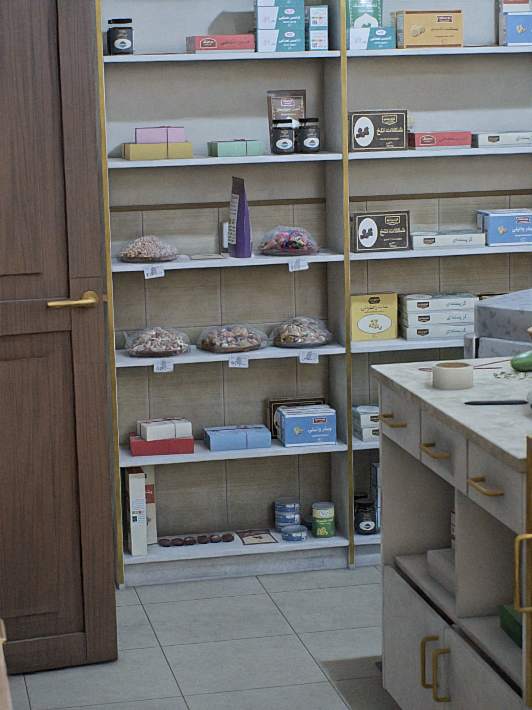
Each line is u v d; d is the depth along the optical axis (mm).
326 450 5460
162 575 5437
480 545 3641
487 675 3390
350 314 5533
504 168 5673
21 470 4567
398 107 5563
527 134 5462
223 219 5503
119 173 5409
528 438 3079
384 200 5601
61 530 4636
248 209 5327
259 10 5228
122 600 5284
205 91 5423
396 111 5373
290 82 5475
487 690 3396
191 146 5259
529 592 3122
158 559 5403
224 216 5502
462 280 5707
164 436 5395
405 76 5551
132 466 5490
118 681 4587
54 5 4410
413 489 4114
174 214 5467
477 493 3384
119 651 4823
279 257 5340
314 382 5657
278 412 5528
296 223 5556
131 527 5397
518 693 3717
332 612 5118
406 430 3856
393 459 4091
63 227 4508
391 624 4083
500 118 5642
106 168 5162
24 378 4531
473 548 3639
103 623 4703
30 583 4625
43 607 4647
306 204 5552
